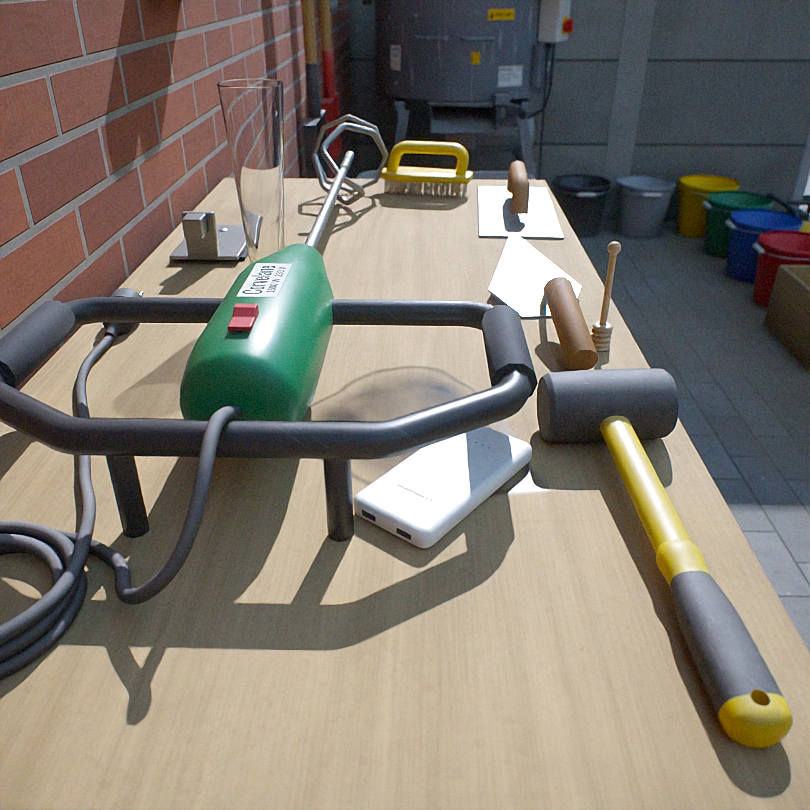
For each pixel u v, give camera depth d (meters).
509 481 0.561
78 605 0.442
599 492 0.549
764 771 0.358
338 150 2.634
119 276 0.923
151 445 0.464
